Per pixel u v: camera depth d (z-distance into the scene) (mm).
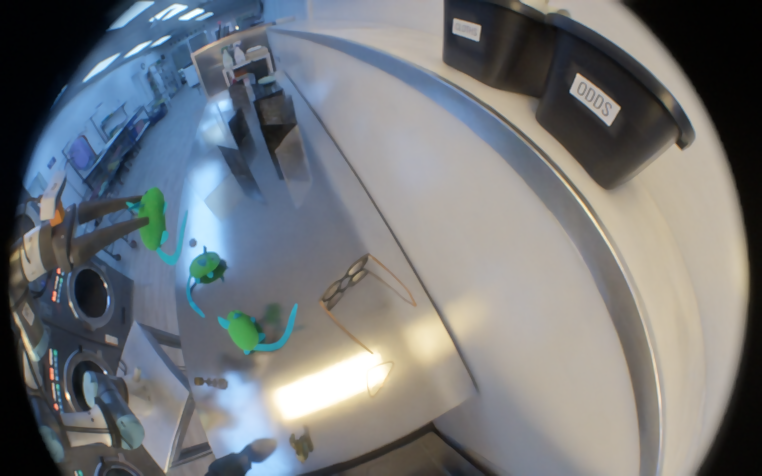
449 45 173
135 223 167
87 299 935
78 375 569
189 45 3259
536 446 253
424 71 180
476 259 281
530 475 280
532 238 180
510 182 176
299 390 392
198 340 409
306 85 692
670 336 76
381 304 465
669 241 128
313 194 568
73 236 81
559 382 192
